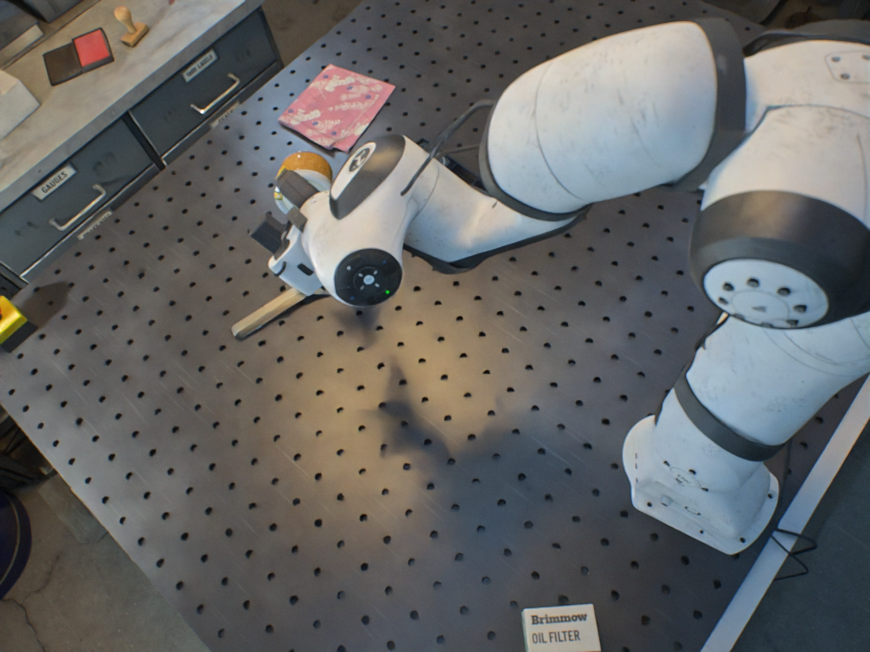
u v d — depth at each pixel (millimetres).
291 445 1052
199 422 1087
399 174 636
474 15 1476
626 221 1179
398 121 1351
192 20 1428
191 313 1189
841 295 354
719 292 390
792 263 347
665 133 388
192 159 1365
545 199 490
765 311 376
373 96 1383
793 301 361
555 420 1024
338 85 1409
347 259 622
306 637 918
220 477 1040
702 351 681
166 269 1240
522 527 955
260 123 1402
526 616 797
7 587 1794
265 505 1011
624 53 399
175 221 1292
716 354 599
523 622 847
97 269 1258
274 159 1353
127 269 1250
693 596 889
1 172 1276
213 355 1143
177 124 1501
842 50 393
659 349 1060
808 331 474
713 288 393
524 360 1076
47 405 1133
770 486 936
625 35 415
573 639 780
